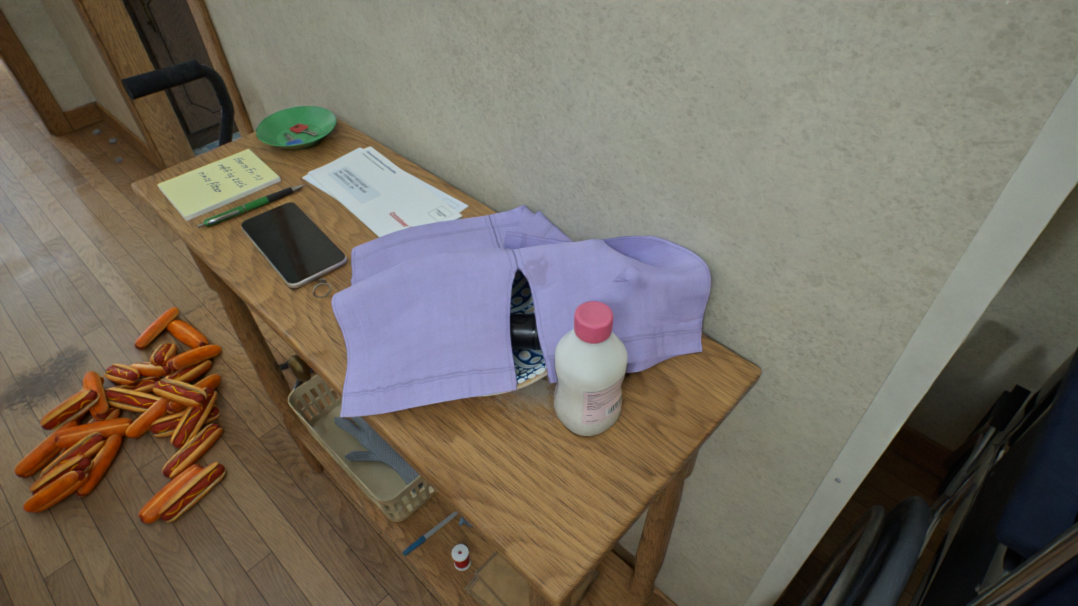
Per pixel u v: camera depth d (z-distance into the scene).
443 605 1.172
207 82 2.187
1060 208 0.932
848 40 0.409
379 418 0.568
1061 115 0.350
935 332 0.473
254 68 1.151
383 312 0.597
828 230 0.494
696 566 0.961
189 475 1.343
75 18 1.973
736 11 0.452
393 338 0.587
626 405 0.573
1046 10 0.333
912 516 0.701
